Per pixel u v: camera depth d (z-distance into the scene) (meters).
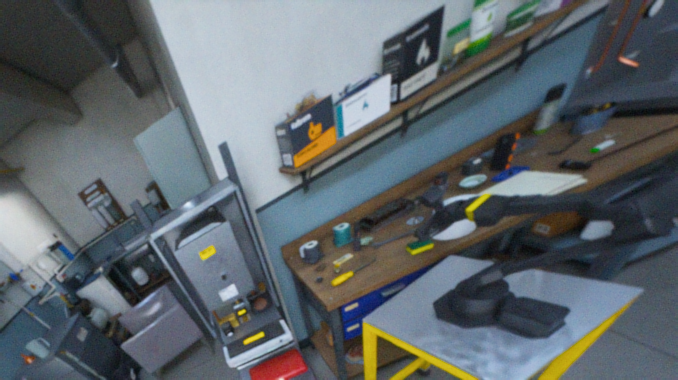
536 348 0.645
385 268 1.055
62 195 3.906
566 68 1.110
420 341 0.800
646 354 1.146
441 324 0.806
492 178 1.106
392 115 0.961
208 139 1.072
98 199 3.919
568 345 0.619
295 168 1.050
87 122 3.402
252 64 0.943
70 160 3.640
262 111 1.039
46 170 3.671
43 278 3.311
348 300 1.062
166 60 1.147
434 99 1.107
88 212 4.119
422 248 1.016
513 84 1.118
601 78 1.150
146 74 3.195
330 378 1.804
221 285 1.127
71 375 2.462
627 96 1.051
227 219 1.136
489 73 1.078
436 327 0.807
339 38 0.935
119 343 3.413
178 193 1.887
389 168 1.269
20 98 2.048
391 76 0.958
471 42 0.941
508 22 0.906
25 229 3.383
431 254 0.989
